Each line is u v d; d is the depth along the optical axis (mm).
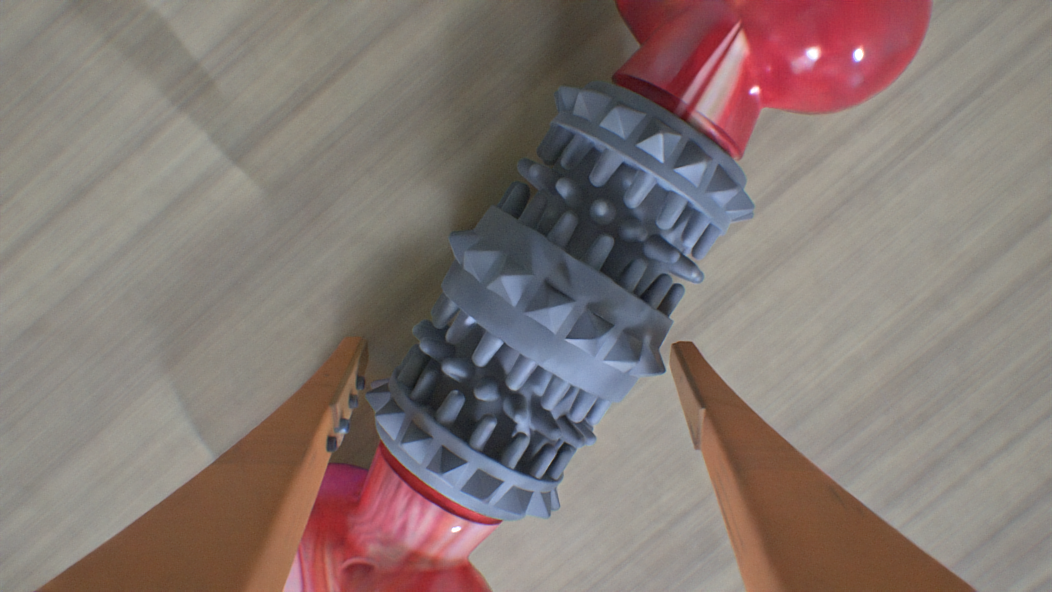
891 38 135
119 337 188
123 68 181
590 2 182
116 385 190
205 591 93
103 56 181
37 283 186
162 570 96
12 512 193
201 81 182
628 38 183
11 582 195
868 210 189
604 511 196
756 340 192
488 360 145
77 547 194
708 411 137
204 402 191
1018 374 195
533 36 183
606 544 197
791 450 125
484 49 183
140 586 93
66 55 181
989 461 197
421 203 186
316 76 183
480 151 185
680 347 162
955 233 190
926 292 192
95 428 191
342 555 158
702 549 198
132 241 186
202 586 94
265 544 103
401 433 150
